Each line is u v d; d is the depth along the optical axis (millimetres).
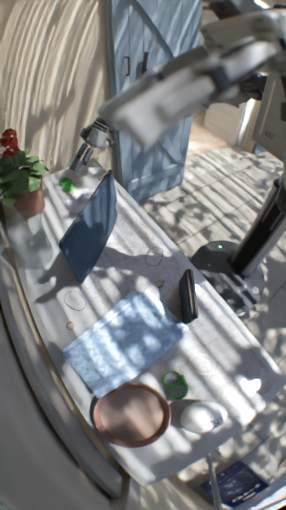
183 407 373
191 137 2799
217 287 1189
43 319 509
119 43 829
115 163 1559
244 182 2187
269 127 499
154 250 634
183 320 490
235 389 387
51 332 489
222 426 331
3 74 691
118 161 1522
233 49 85
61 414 311
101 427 337
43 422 275
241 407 355
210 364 434
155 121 105
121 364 431
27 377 327
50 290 561
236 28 92
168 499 290
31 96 875
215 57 81
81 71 914
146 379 423
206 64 82
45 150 1168
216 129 2824
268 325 1254
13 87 778
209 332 483
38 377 345
